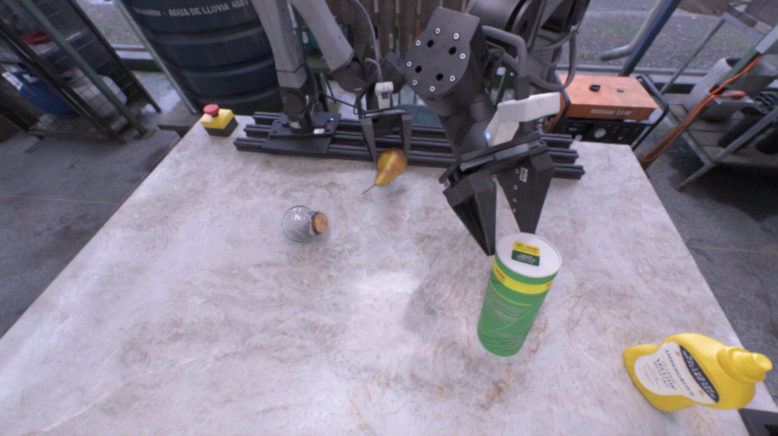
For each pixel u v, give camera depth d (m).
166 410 0.450
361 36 1.678
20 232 1.600
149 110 2.315
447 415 0.447
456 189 0.300
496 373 0.482
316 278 0.585
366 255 0.618
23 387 0.469
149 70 2.706
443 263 0.607
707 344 0.374
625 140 1.775
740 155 1.616
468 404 0.456
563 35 0.468
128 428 0.436
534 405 0.455
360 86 0.651
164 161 0.795
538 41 0.492
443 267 0.601
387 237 0.646
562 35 0.465
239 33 1.458
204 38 1.412
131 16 1.321
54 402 0.456
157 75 2.656
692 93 1.823
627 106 1.619
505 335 0.347
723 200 1.752
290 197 0.717
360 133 0.825
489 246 0.306
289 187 0.737
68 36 1.725
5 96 1.965
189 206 0.699
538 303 0.305
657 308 0.549
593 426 0.439
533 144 0.294
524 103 0.216
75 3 1.709
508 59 0.282
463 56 0.225
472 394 0.464
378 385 0.471
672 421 0.443
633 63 2.139
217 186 0.739
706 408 0.453
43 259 1.498
